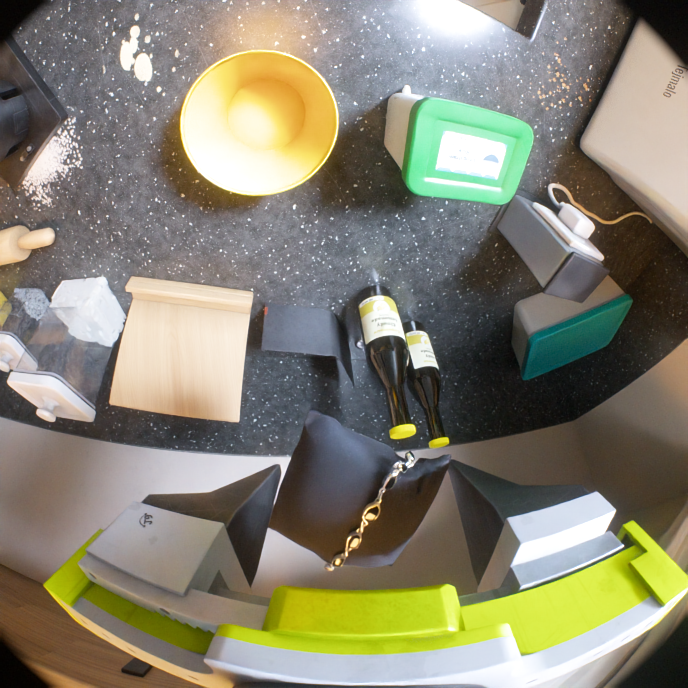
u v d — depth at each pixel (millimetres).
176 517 69
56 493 306
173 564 51
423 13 134
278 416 493
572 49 126
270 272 391
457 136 160
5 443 307
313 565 361
